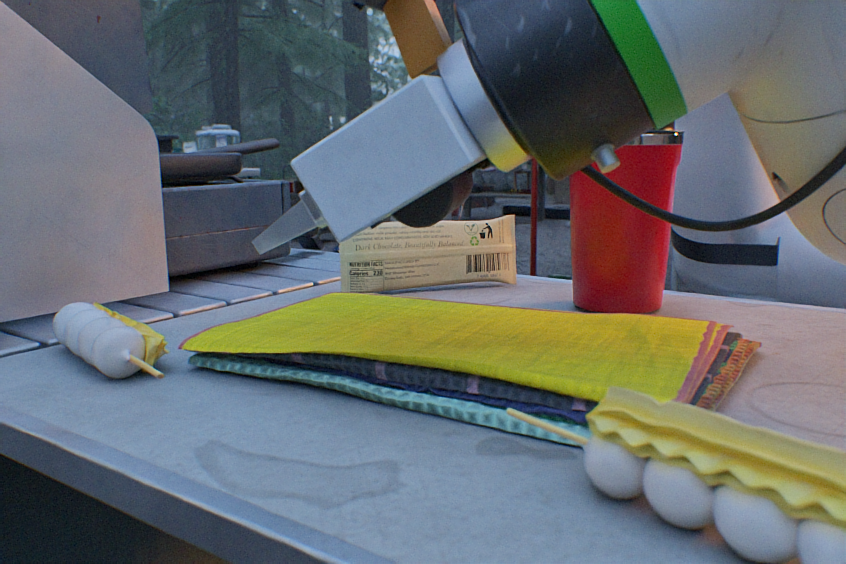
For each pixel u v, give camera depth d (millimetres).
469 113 337
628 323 435
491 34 315
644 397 256
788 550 217
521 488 277
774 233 846
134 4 621
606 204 523
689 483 236
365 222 333
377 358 362
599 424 262
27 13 554
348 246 618
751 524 218
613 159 335
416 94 314
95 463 306
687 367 360
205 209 689
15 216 503
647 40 298
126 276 573
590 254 540
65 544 573
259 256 747
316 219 339
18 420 350
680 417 246
